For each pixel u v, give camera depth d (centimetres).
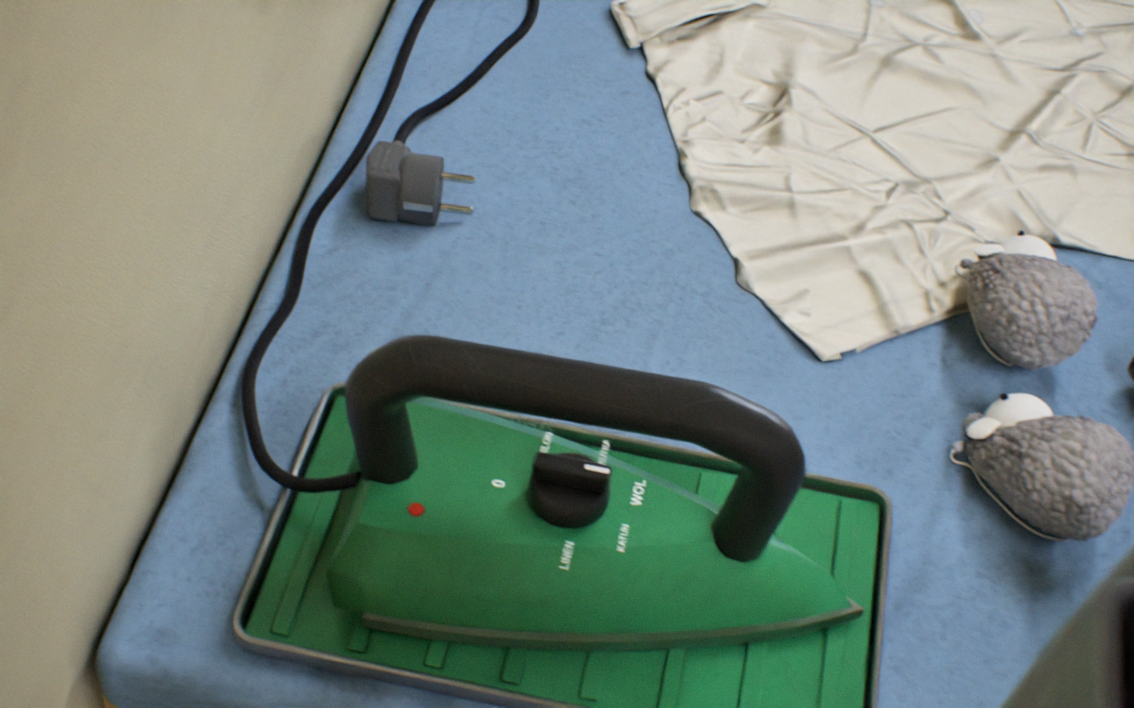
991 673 73.8
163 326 75.4
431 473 72.0
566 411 66.1
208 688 70.5
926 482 80.9
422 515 70.5
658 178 94.3
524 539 70.1
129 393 72.6
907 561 77.6
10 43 54.2
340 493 76.5
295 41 87.8
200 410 83.7
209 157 77.2
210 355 83.6
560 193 92.7
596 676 71.0
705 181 93.4
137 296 71.2
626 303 87.4
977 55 103.8
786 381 84.6
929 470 81.4
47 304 61.6
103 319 67.6
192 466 77.8
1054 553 78.6
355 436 70.0
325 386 81.7
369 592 70.2
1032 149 98.2
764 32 103.8
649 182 94.0
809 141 97.0
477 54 100.5
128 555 76.7
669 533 70.9
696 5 102.2
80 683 73.5
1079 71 103.5
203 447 78.6
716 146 96.2
